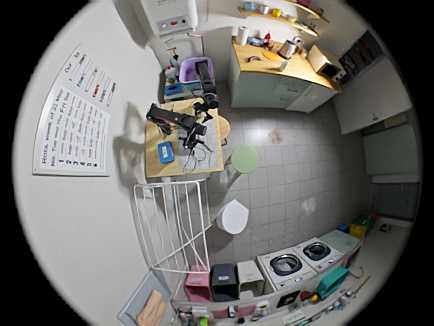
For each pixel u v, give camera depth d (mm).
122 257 485
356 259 722
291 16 447
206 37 930
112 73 487
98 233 379
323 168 1758
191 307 712
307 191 1724
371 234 1006
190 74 1332
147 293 491
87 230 313
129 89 726
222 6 513
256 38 922
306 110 1724
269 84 1158
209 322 669
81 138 343
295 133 1802
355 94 1157
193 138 723
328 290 570
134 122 855
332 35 462
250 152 1312
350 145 1810
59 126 197
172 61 1233
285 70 932
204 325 516
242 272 1351
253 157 1308
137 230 743
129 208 715
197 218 1683
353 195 1712
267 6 413
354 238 979
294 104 1571
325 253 1049
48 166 149
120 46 449
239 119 1808
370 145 1548
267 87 1218
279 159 1763
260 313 694
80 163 340
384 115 577
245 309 707
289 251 1506
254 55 942
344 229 1408
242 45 956
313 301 600
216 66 1451
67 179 260
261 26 739
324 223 1670
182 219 1679
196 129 649
